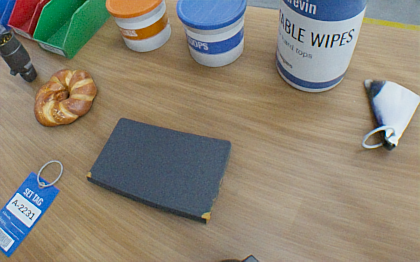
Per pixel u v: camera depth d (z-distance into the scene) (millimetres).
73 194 291
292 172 211
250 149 258
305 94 279
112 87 429
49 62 545
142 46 463
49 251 229
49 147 367
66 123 387
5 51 459
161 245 205
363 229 116
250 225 186
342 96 246
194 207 216
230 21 326
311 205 170
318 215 157
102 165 298
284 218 174
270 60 348
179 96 366
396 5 1034
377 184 141
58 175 322
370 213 123
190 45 396
